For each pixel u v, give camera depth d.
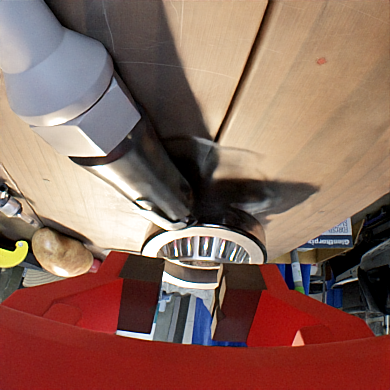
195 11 0.112
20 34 0.093
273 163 0.173
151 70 0.137
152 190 0.150
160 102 0.151
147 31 0.123
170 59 0.131
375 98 0.123
